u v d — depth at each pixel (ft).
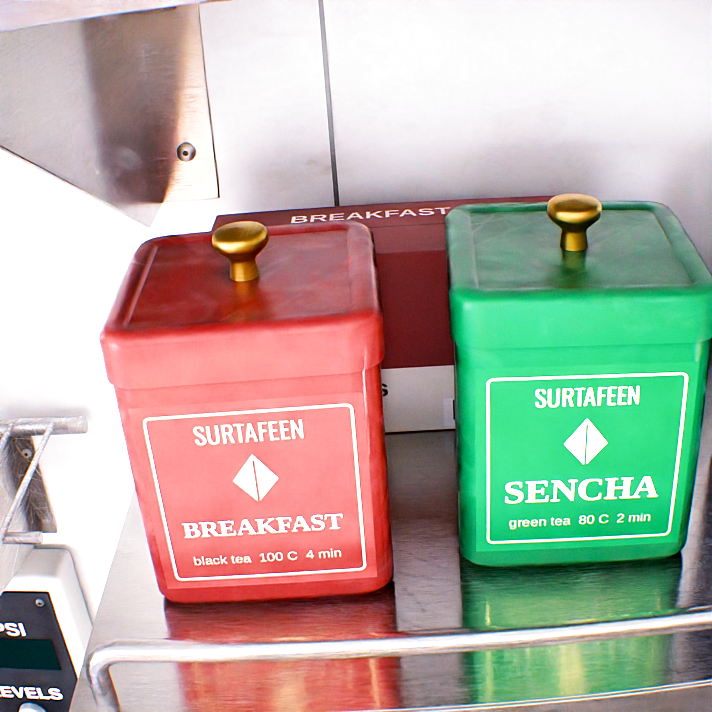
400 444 1.475
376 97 1.544
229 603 1.196
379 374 1.069
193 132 1.564
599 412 1.096
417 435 1.492
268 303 1.070
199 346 1.016
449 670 1.076
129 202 1.398
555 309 1.035
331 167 1.597
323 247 1.195
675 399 1.083
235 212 1.635
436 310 1.407
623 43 1.494
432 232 1.424
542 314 1.039
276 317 1.029
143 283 1.141
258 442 1.077
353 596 1.195
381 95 1.542
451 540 1.275
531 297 1.037
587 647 1.087
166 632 1.156
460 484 1.176
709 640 1.073
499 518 1.171
